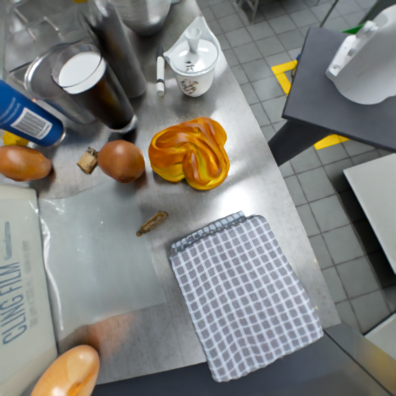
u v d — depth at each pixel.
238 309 0.126
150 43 0.277
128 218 0.220
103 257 0.214
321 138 0.381
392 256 0.769
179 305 0.193
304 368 0.175
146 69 0.266
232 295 0.130
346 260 0.926
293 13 1.307
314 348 0.194
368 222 0.949
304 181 1.038
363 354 0.171
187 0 0.289
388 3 0.890
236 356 0.120
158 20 0.247
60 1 0.376
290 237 0.194
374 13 0.965
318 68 0.280
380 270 0.895
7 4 0.365
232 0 1.410
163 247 0.208
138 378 0.227
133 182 0.228
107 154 0.157
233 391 0.175
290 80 1.185
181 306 0.193
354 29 0.847
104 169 0.167
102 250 0.216
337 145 1.057
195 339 0.184
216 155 0.180
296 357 0.191
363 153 1.028
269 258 0.135
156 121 0.243
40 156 0.216
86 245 0.219
